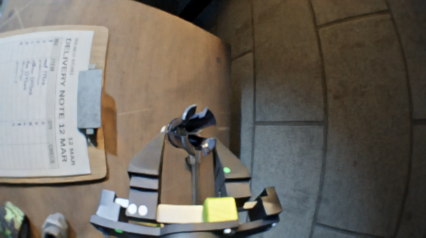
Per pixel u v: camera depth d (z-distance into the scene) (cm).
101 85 18.3
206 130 32.3
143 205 8.4
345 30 19.2
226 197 10.5
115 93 20.2
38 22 8.9
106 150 19.1
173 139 14.4
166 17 25.8
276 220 10.2
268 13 37.0
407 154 8.1
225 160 13.0
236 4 49.1
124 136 21.2
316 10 24.5
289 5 30.8
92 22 16.4
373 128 15.2
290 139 31.3
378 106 14.4
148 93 24.0
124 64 21.0
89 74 16.3
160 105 25.5
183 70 28.7
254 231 10.5
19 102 7.8
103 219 6.8
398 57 9.4
